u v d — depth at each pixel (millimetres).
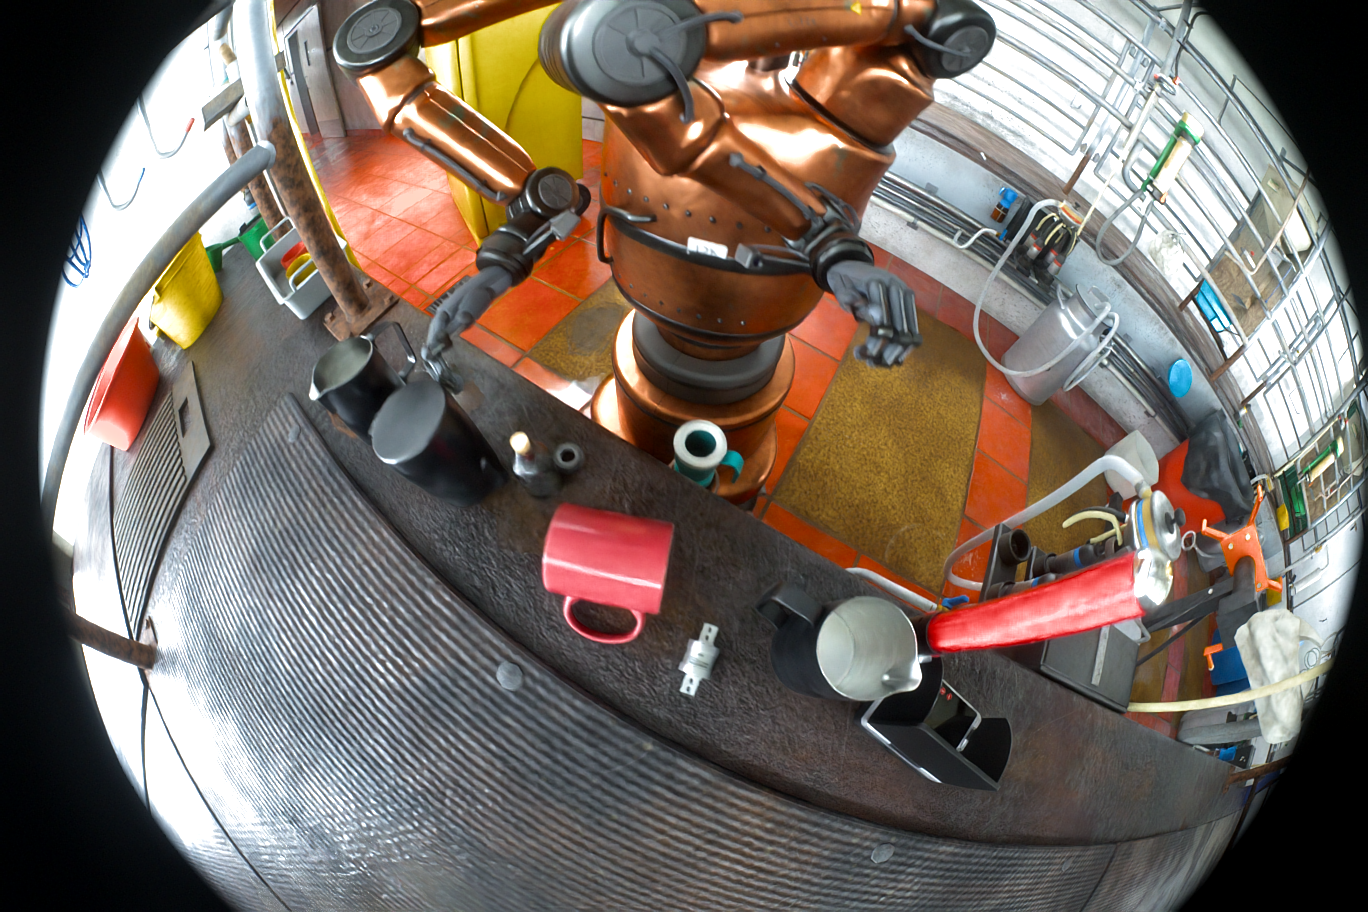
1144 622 797
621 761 281
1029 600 186
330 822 166
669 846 244
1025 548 690
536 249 357
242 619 244
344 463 382
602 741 288
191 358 398
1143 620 809
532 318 1477
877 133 321
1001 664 365
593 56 156
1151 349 1306
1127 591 116
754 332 564
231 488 310
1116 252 1317
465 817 225
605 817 252
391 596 313
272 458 345
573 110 1334
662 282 500
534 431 437
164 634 160
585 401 1331
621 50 159
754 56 204
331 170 2233
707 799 272
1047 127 1689
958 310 1876
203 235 444
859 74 264
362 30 137
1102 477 1509
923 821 273
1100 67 953
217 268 509
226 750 140
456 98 265
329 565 310
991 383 1650
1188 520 1116
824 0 164
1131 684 346
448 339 314
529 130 1299
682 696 332
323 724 227
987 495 1356
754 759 308
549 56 166
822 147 325
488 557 366
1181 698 890
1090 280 1367
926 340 1705
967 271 1825
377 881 144
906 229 1858
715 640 360
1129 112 849
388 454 284
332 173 2193
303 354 443
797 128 311
